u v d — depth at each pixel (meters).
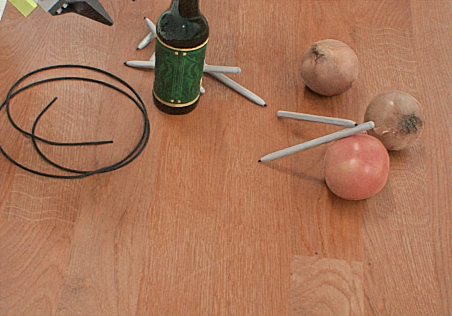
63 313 1.224
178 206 1.349
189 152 1.414
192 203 1.355
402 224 1.365
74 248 1.289
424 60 1.588
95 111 1.449
